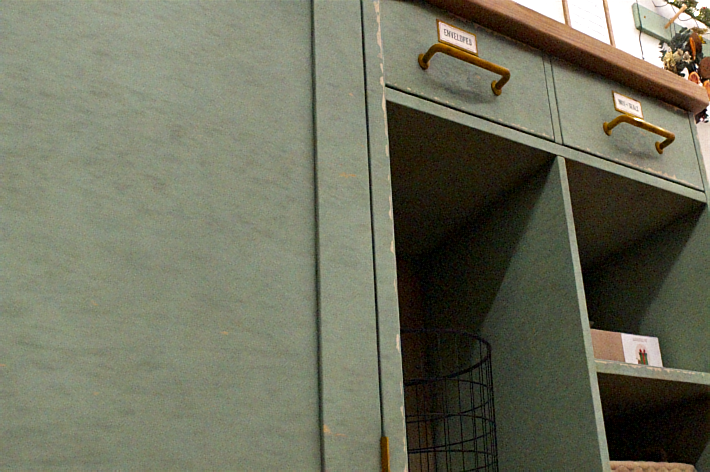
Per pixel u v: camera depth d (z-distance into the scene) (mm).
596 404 991
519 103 1102
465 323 1295
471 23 1099
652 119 1290
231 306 490
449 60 1046
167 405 447
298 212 542
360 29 627
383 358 534
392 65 980
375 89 614
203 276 486
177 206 491
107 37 502
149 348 451
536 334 1113
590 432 987
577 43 1183
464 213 1278
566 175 1111
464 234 1329
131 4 520
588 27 2123
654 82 1282
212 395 464
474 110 1041
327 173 559
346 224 554
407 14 1028
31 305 422
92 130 475
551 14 2049
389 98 959
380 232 569
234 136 533
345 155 574
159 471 432
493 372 1203
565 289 1064
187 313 472
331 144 570
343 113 587
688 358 1305
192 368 462
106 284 449
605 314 1503
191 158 508
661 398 1247
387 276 560
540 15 1152
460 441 1269
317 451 491
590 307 1545
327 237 541
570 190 1225
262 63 567
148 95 505
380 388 528
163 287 468
